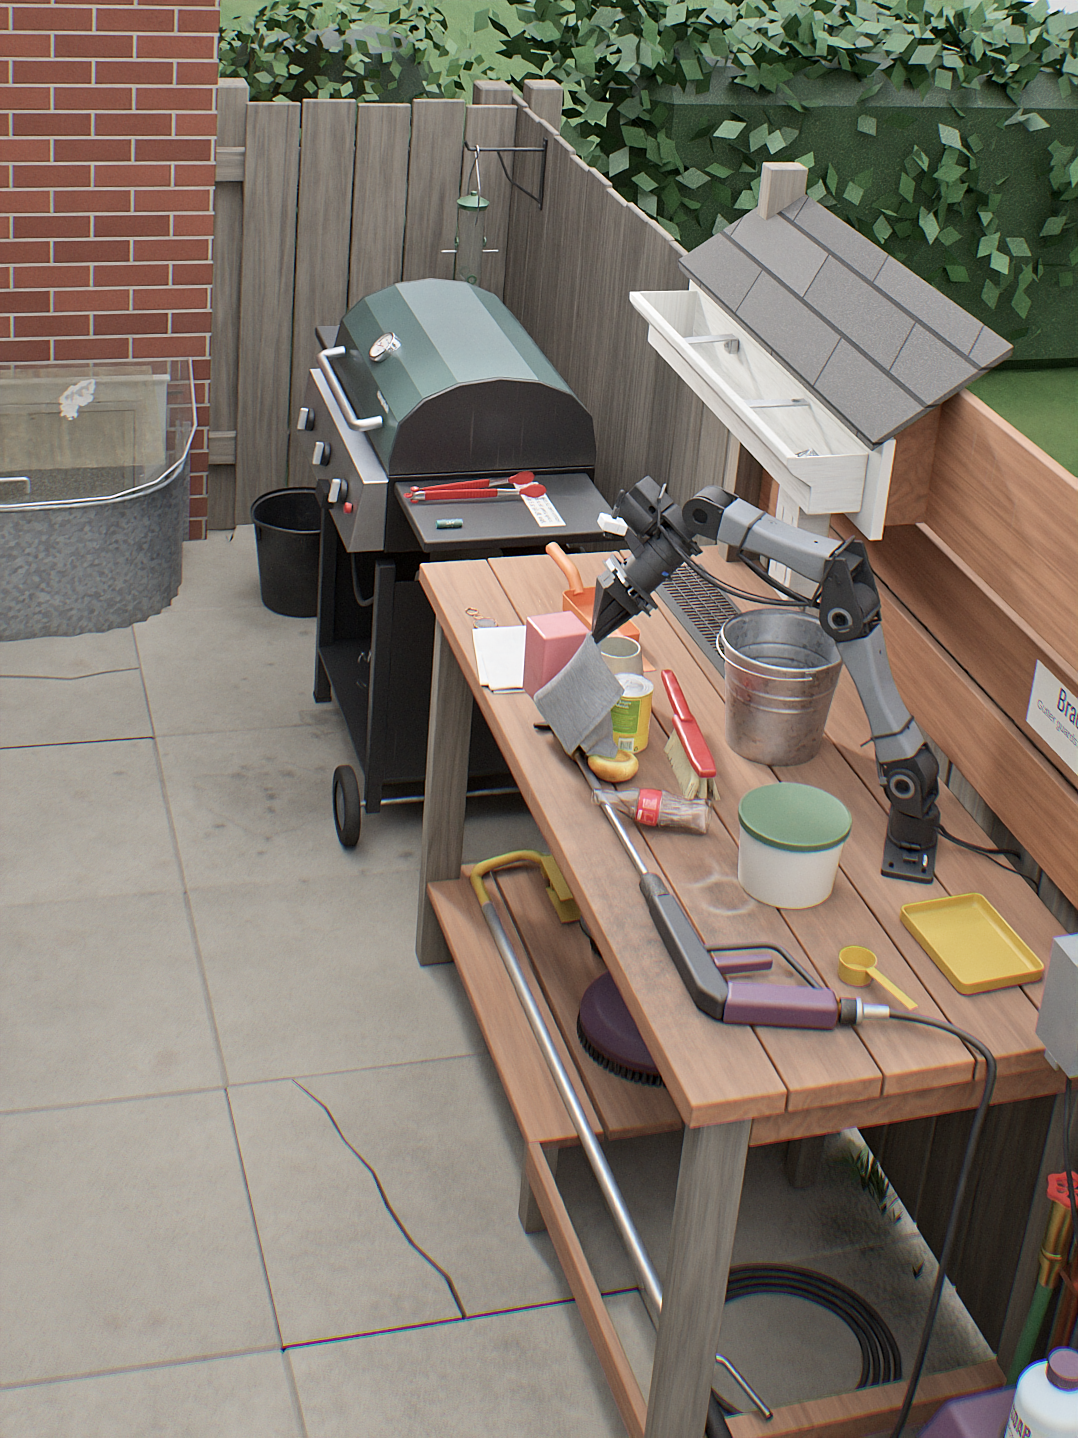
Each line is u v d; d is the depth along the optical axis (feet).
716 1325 8.419
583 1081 11.028
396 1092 11.656
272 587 16.998
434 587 11.809
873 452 9.622
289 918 13.143
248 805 14.342
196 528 18.213
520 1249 10.567
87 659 16.074
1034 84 22.840
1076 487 8.583
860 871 9.424
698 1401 8.556
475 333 13.954
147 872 13.472
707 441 13.575
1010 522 9.110
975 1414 7.796
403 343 13.928
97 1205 10.577
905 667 10.515
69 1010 12.064
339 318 17.953
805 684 10.008
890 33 21.823
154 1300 9.995
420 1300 10.167
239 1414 9.373
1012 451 9.083
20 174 16.672
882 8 22.968
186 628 16.703
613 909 8.990
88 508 16.123
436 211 17.891
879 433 9.494
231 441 18.098
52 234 16.922
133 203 17.044
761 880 9.087
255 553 18.115
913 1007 8.340
